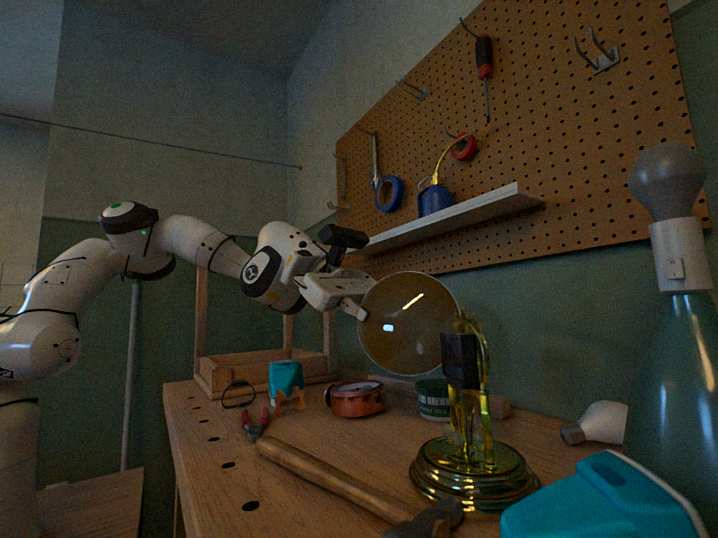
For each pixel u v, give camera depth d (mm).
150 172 1505
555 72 604
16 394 601
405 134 964
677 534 189
